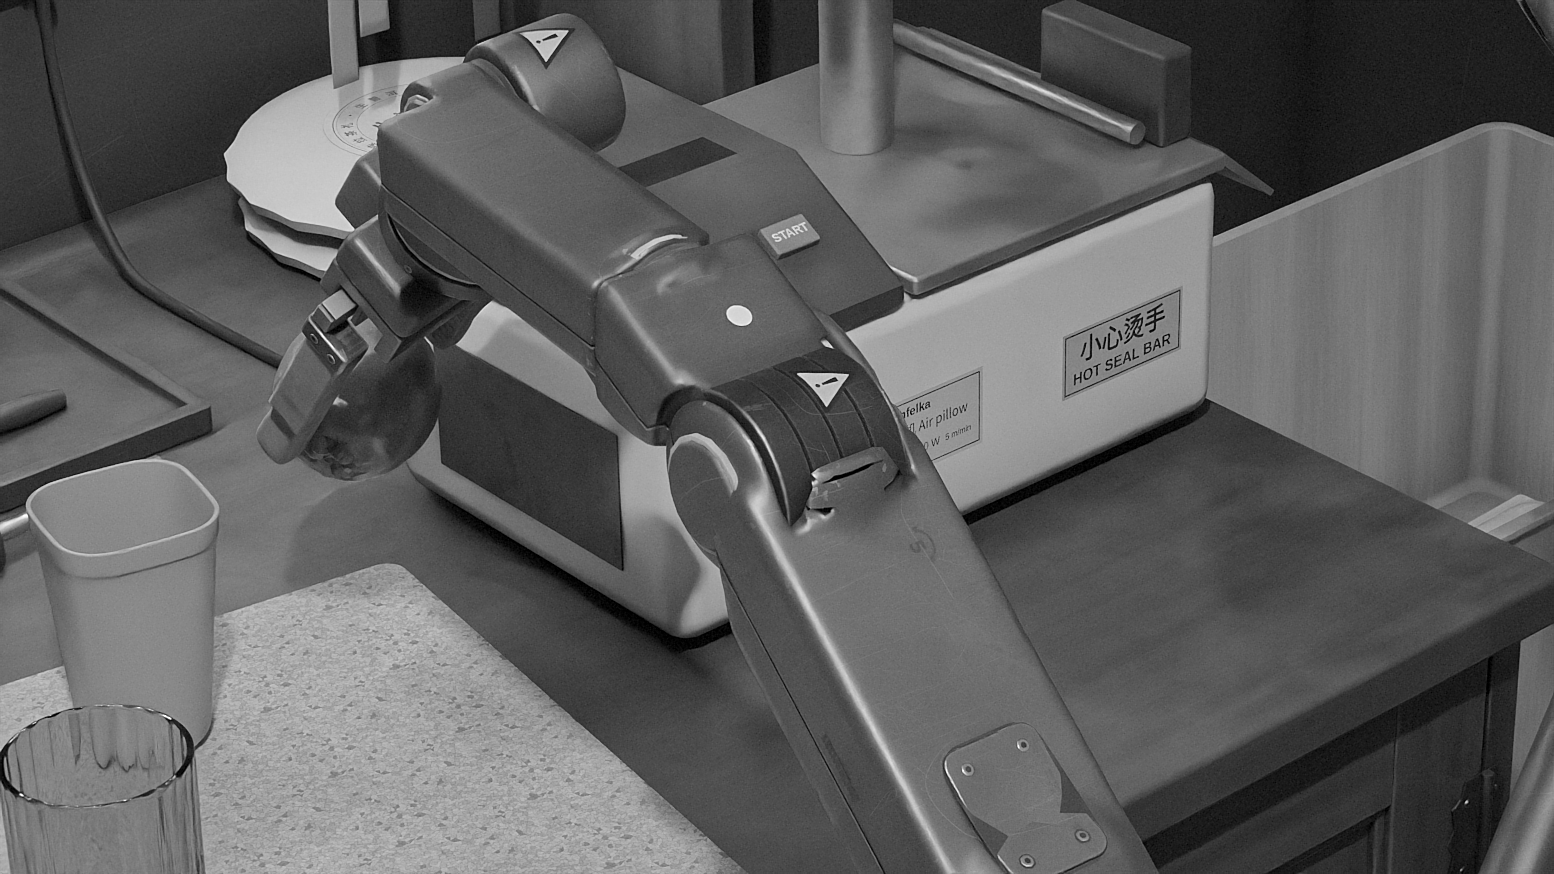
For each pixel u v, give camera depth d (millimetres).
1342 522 1720
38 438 1791
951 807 1197
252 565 1707
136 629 1531
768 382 1234
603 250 1276
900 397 1657
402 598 1674
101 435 1792
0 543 1699
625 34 2020
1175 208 1730
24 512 1718
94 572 1512
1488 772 1714
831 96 1735
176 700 1555
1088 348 1722
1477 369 2321
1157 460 1770
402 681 1618
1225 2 2509
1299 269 2190
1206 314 1768
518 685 1614
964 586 1231
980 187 1713
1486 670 1691
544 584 1689
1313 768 1634
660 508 1604
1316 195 2188
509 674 1621
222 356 1874
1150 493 1745
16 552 1720
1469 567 1686
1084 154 1739
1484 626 1657
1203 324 1768
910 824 1193
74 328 1870
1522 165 2261
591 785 1551
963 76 1814
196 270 1952
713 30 1963
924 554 1231
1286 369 2210
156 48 1999
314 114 1987
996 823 1198
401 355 1575
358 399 1564
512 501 1684
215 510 1536
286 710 1601
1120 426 1755
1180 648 1635
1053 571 1690
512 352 1649
